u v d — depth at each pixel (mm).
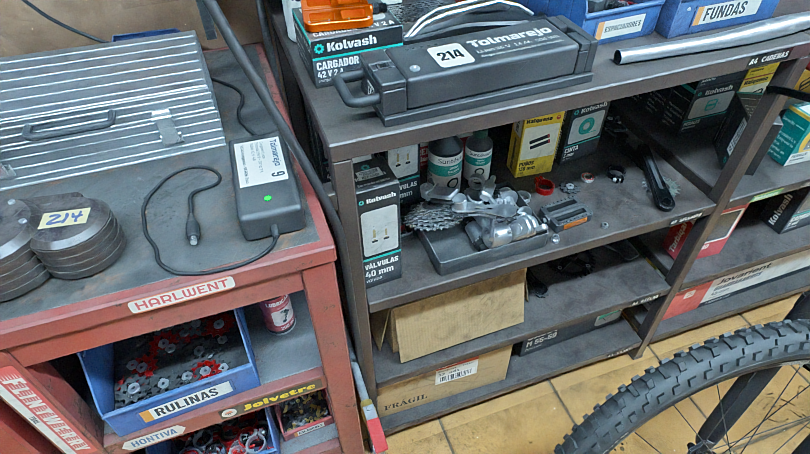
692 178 1218
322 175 1188
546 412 1451
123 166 789
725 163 1198
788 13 950
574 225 1077
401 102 704
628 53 816
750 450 1378
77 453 778
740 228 1471
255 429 1045
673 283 1319
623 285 1331
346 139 697
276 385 859
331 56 764
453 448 1384
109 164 780
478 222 1018
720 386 1504
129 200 734
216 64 1012
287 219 663
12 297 607
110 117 714
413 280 988
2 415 694
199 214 712
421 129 722
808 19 879
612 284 1334
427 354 1195
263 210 652
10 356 617
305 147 1262
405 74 696
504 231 981
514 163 1185
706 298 1548
